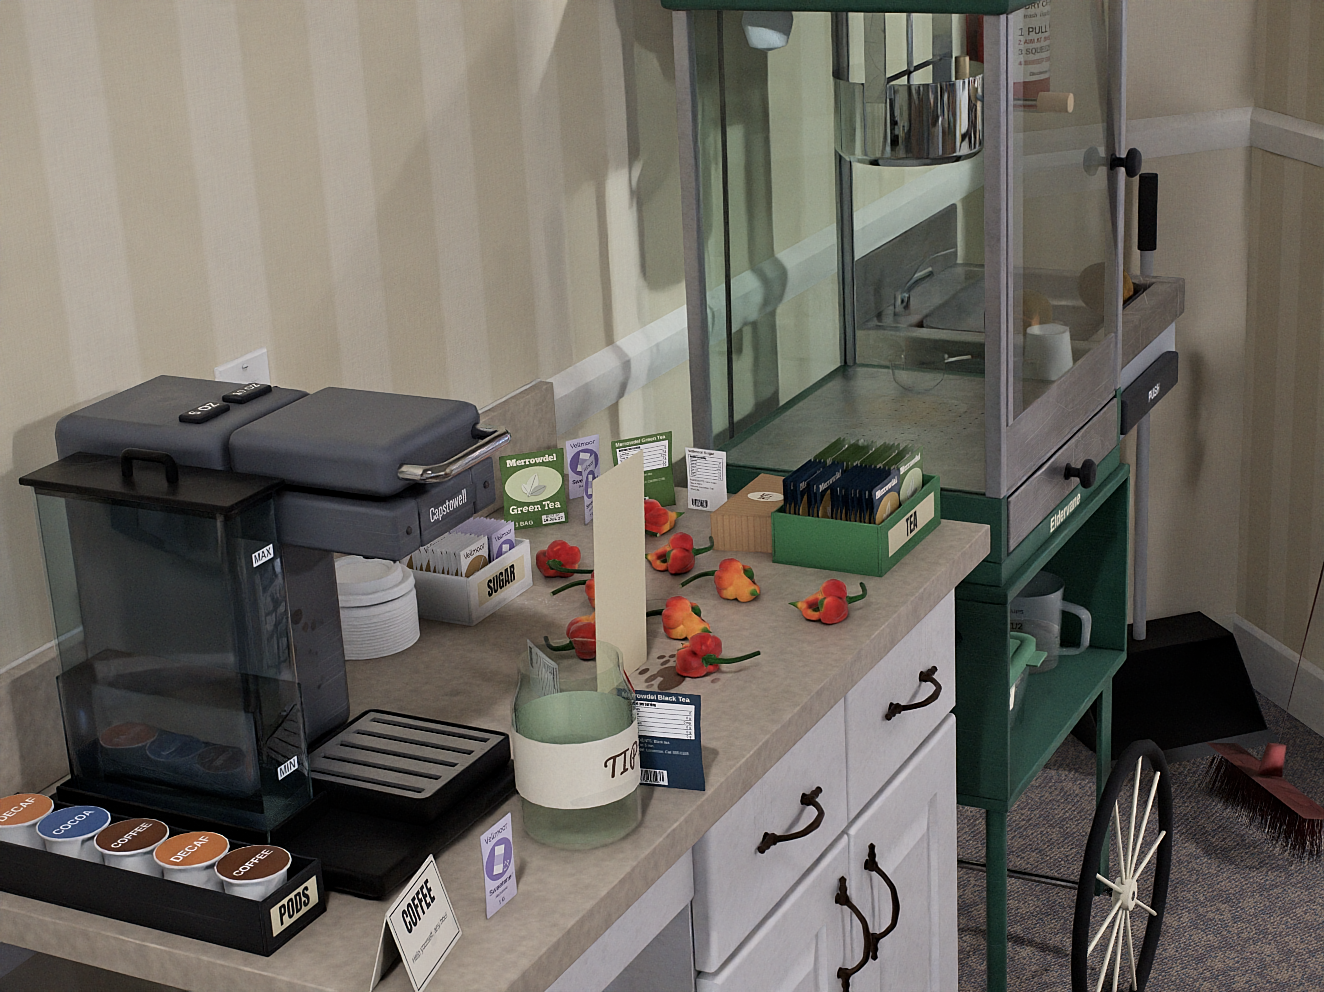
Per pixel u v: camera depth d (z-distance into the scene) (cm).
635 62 250.6
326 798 164.1
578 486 233.4
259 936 150.0
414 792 162.5
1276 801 339.7
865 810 208.7
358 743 170.7
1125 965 312.4
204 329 189.8
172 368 186.7
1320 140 349.7
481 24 222.2
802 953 199.0
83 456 163.1
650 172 256.6
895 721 211.6
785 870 192.0
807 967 199.3
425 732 172.0
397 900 144.8
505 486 223.6
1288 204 364.0
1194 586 394.5
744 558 214.9
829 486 212.3
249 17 190.5
